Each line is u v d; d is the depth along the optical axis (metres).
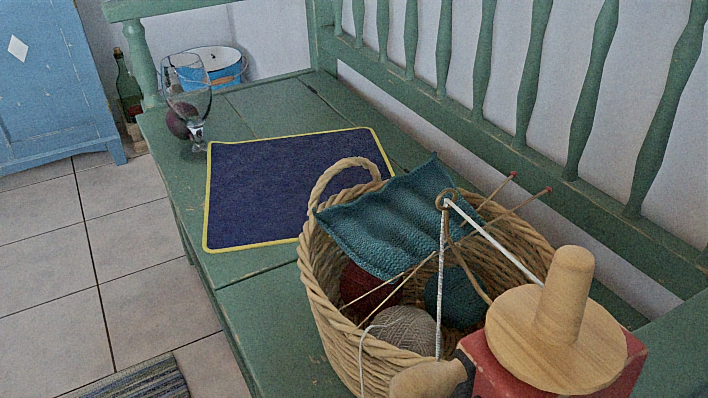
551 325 0.231
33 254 1.458
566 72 0.690
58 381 1.125
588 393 0.221
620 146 0.651
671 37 0.554
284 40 1.594
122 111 1.902
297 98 1.162
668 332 0.361
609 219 0.642
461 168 0.970
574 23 0.656
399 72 0.994
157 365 1.137
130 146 1.920
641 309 0.698
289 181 0.898
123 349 1.187
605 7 0.567
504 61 0.785
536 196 0.609
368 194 0.584
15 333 1.234
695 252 0.576
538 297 0.259
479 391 0.245
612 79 0.632
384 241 0.550
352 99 1.149
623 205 0.647
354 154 0.960
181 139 1.031
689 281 0.571
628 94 0.619
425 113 0.936
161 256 1.434
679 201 0.603
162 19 1.962
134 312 1.275
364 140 1.000
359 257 0.536
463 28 0.845
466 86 0.883
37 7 1.464
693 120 0.560
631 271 0.694
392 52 1.062
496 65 0.803
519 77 0.768
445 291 0.592
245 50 2.002
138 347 1.190
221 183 0.900
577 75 0.675
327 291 0.660
